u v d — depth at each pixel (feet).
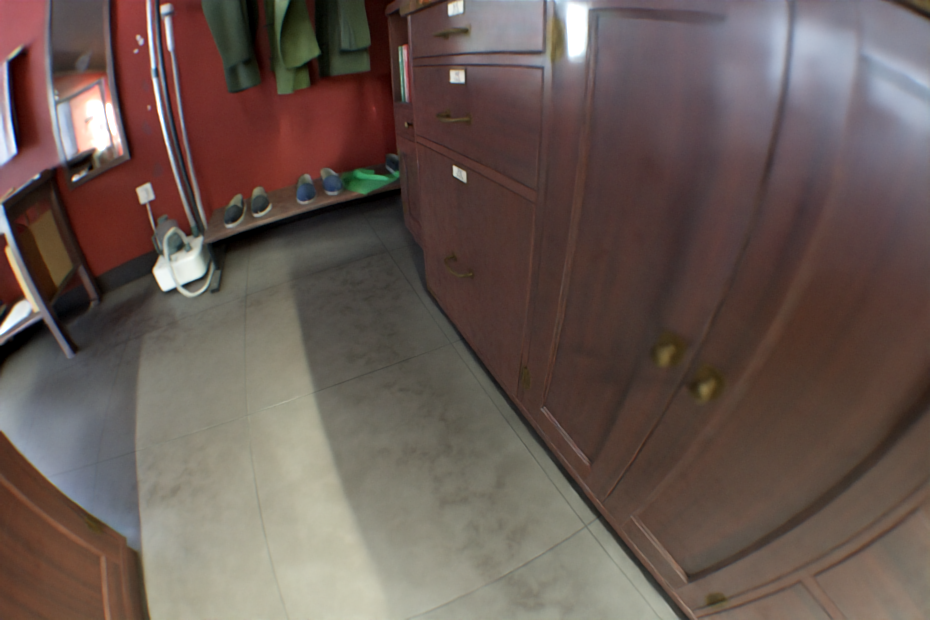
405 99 3.686
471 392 2.890
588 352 1.619
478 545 1.913
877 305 0.462
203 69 3.475
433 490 2.219
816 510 0.631
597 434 1.729
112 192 3.531
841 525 0.529
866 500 0.460
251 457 2.311
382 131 5.537
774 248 0.697
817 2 0.307
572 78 1.113
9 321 2.157
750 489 0.906
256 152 4.673
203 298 3.967
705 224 0.876
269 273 4.377
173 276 3.660
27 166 2.115
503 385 2.615
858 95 0.348
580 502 2.113
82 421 2.204
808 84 0.449
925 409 0.316
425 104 2.307
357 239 5.016
